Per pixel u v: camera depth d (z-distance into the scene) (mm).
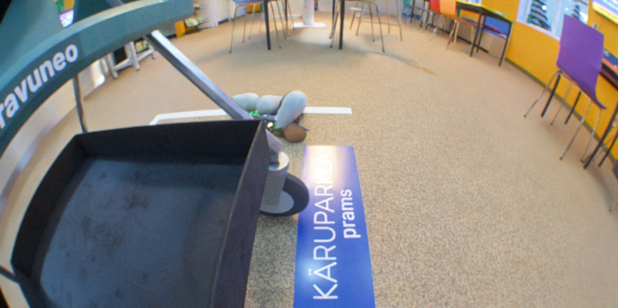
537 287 270
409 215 493
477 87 1211
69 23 800
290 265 404
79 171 284
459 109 921
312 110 848
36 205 136
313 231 465
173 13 142
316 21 3050
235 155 327
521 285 295
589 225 325
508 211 472
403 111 866
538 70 1868
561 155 678
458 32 3328
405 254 417
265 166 298
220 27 3261
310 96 941
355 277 384
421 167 618
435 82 1168
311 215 497
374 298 348
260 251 424
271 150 340
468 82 1262
